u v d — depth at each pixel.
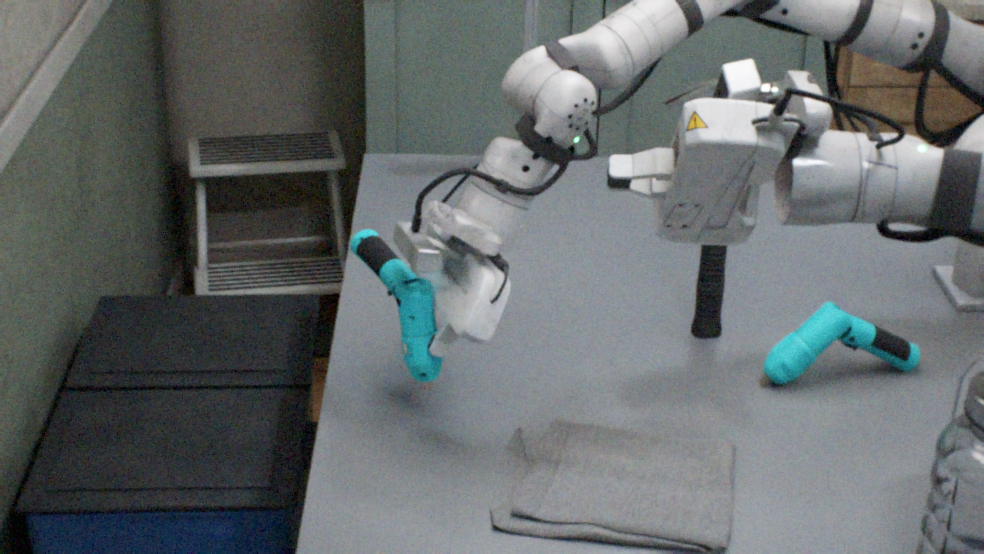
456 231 1.533
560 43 1.572
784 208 1.160
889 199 1.103
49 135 2.356
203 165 3.252
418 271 1.547
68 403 2.226
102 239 2.768
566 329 1.850
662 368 1.765
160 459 2.086
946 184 1.094
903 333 1.859
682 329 1.856
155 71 3.383
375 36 2.874
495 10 2.872
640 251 2.065
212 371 2.321
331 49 3.516
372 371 1.744
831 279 1.996
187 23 3.468
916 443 1.625
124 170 2.994
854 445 1.618
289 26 3.485
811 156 1.098
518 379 1.734
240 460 2.088
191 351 2.372
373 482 1.535
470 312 1.525
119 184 2.939
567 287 1.958
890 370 1.772
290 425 2.183
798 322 1.880
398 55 2.901
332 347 1.796
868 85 2.967
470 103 2.954
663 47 1.603
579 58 1.583
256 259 3.733
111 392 2.258
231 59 3.512
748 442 1.620
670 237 1.210
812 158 1.097
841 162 1.098
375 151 2.979
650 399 1.699
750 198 1.107
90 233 2.661
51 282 2.362
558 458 1.556
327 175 3.468
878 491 1.538
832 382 1.743
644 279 1.984
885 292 1.963
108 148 2.831
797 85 1.098
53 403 2.369
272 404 2.228
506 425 1.641
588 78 1.598
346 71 3.542
